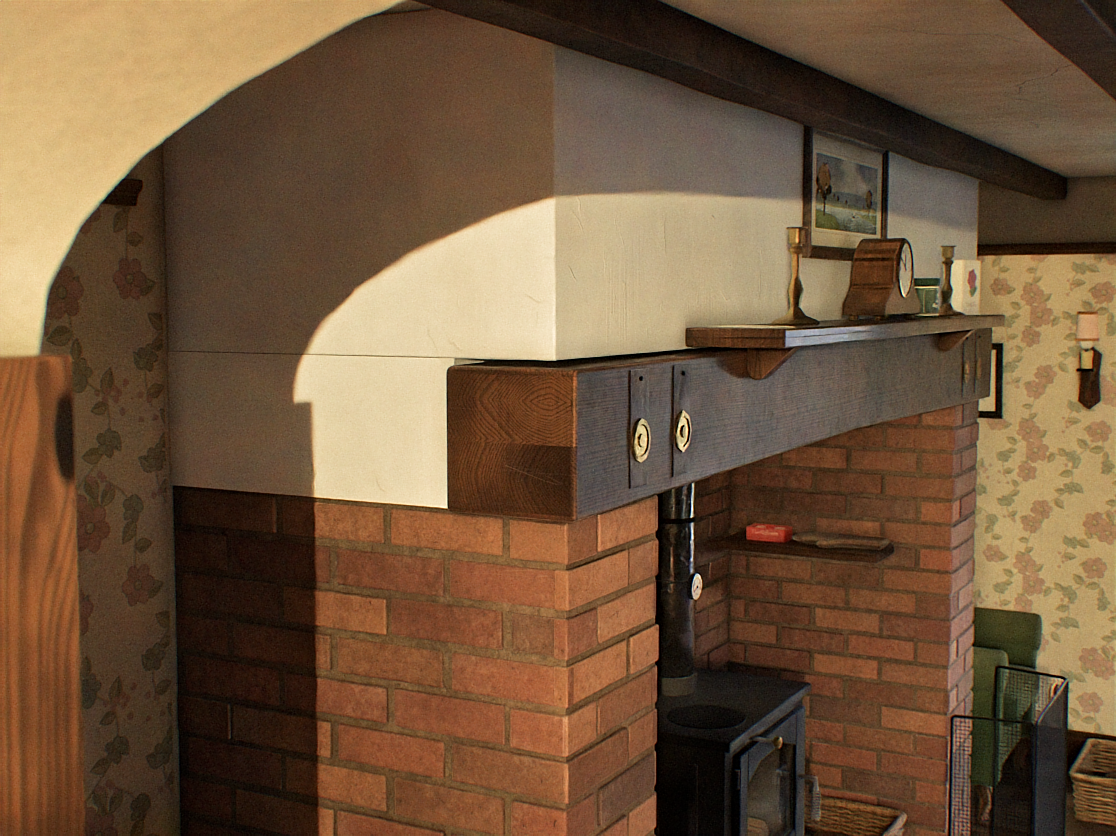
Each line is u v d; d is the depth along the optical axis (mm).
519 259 2146
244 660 2481
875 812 4448
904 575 4478
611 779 2329
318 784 2418
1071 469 5500
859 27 2355
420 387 2252
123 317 2411
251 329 2409
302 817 2440
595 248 2232
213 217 2429
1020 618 5422
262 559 2440
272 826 2474
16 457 902
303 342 2357
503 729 2229
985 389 4593
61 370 930
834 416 3194
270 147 2358
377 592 2331
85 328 2338
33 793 926
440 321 2224
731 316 2753
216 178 2419
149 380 2469
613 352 2304
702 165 2595
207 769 2540
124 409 2421
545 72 2100
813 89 2778
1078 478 5490
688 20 2233
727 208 2711
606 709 2295
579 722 2206
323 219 2317
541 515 2129
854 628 4573
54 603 934
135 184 2392
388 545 2312
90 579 2371
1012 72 2841
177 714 2568
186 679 2551
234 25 757
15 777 912
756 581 4720
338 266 2310
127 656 2452
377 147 2255
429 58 2195
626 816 2372
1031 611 5615
